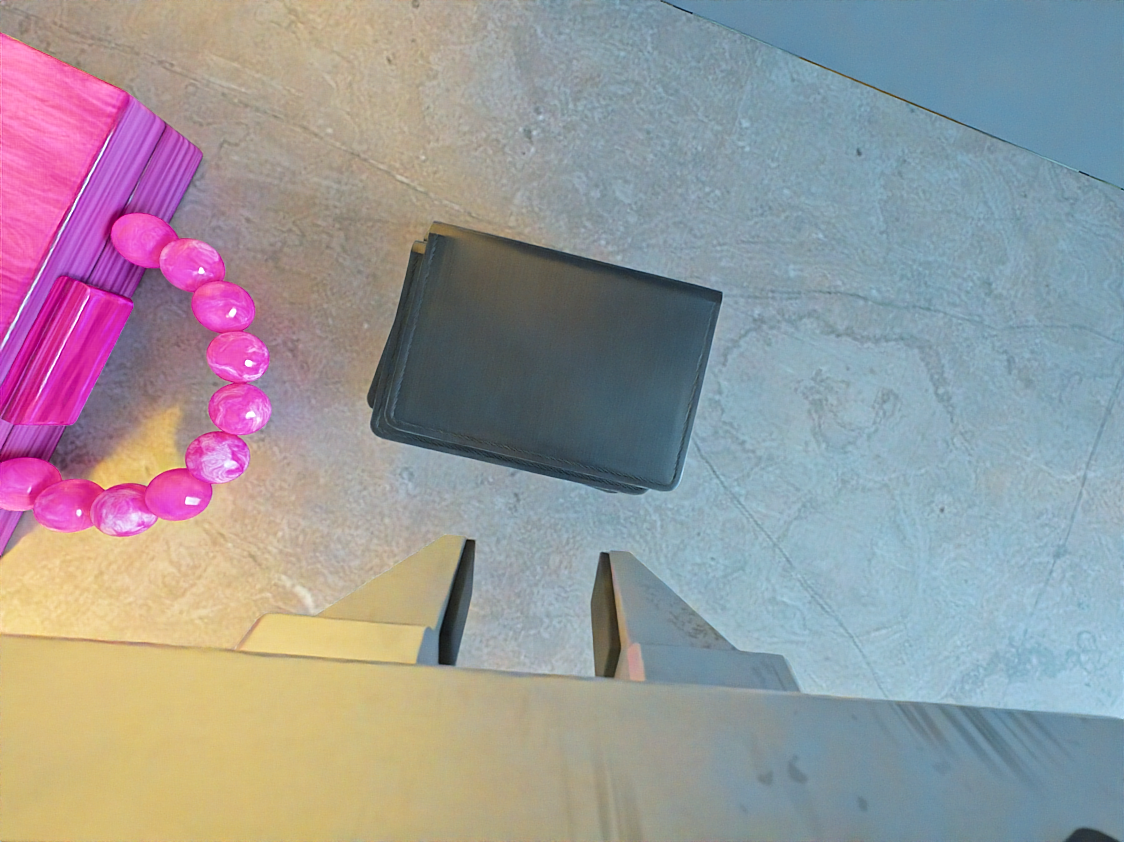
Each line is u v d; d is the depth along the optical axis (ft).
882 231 0.740
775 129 0.739
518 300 0.588
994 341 0.741
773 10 0.688
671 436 0.591
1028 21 0.586
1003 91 0.677
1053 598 0.733
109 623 0.688
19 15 0.708
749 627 0.717
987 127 0.738
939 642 0.725
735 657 0.237
